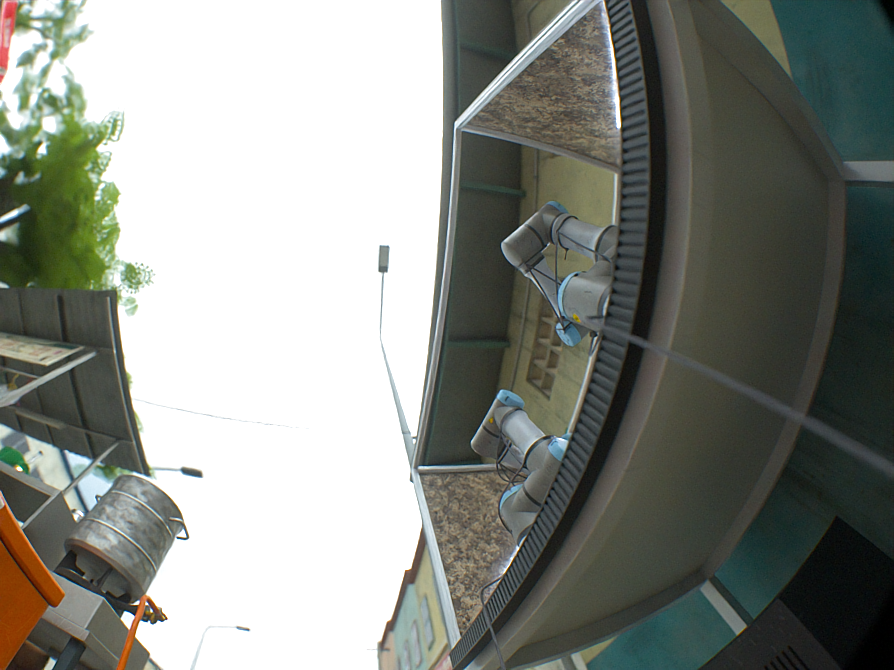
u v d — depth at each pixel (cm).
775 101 17.0
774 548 26.9
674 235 21.5
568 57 42.8
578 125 70.8
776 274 24.8
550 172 185.8
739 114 20.0
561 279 184.3
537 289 209.6
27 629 21.2
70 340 168.1
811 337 27.5
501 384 258.3
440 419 267.1
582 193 154.0
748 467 34.2
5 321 167.0
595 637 39.0
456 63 197.8
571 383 163.3
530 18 170.2
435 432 268.9
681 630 44.6
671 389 23.0
